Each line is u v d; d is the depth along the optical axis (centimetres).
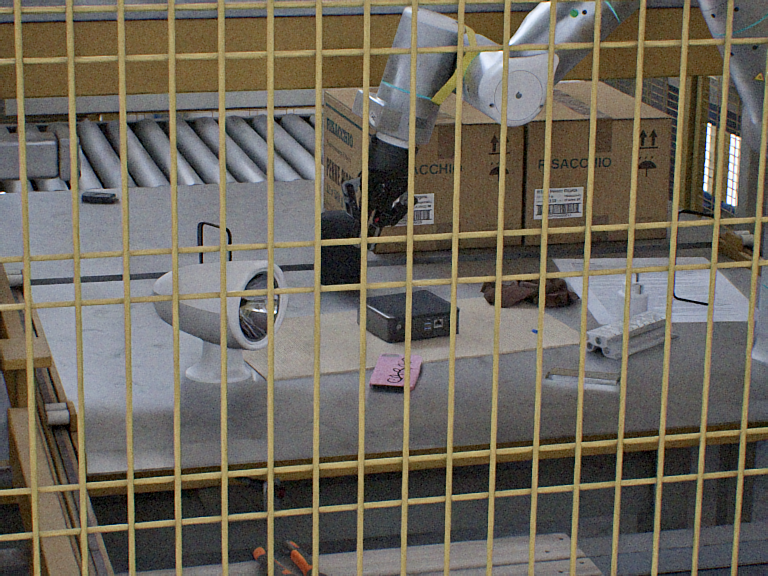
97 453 275.6
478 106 294.6
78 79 314.8
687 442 309.4
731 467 410.6
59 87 314.3
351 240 91.8
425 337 326.8
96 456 274.8
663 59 339.8
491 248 384.2
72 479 258.6
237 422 288.4
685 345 327.3
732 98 490.0
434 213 379.7
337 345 323.1
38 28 311.0
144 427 285.7
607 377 307.7
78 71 314.4
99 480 285.9
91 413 291.1
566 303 349.9
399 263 375.9
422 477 394.5
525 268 371.9
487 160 380.0
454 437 285.3
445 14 327.6
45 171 296.5
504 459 301.9
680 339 330.5
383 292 354.9
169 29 86.7
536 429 96.6
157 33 316.1
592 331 322.6
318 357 92.6
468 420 290.7
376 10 323.8
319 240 91.1
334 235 353.1
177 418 91.6
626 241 390.9
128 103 498.4
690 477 99.9
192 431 284.4
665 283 363.3
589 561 275.0
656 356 321.4
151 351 319.9
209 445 279.4
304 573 266.6
